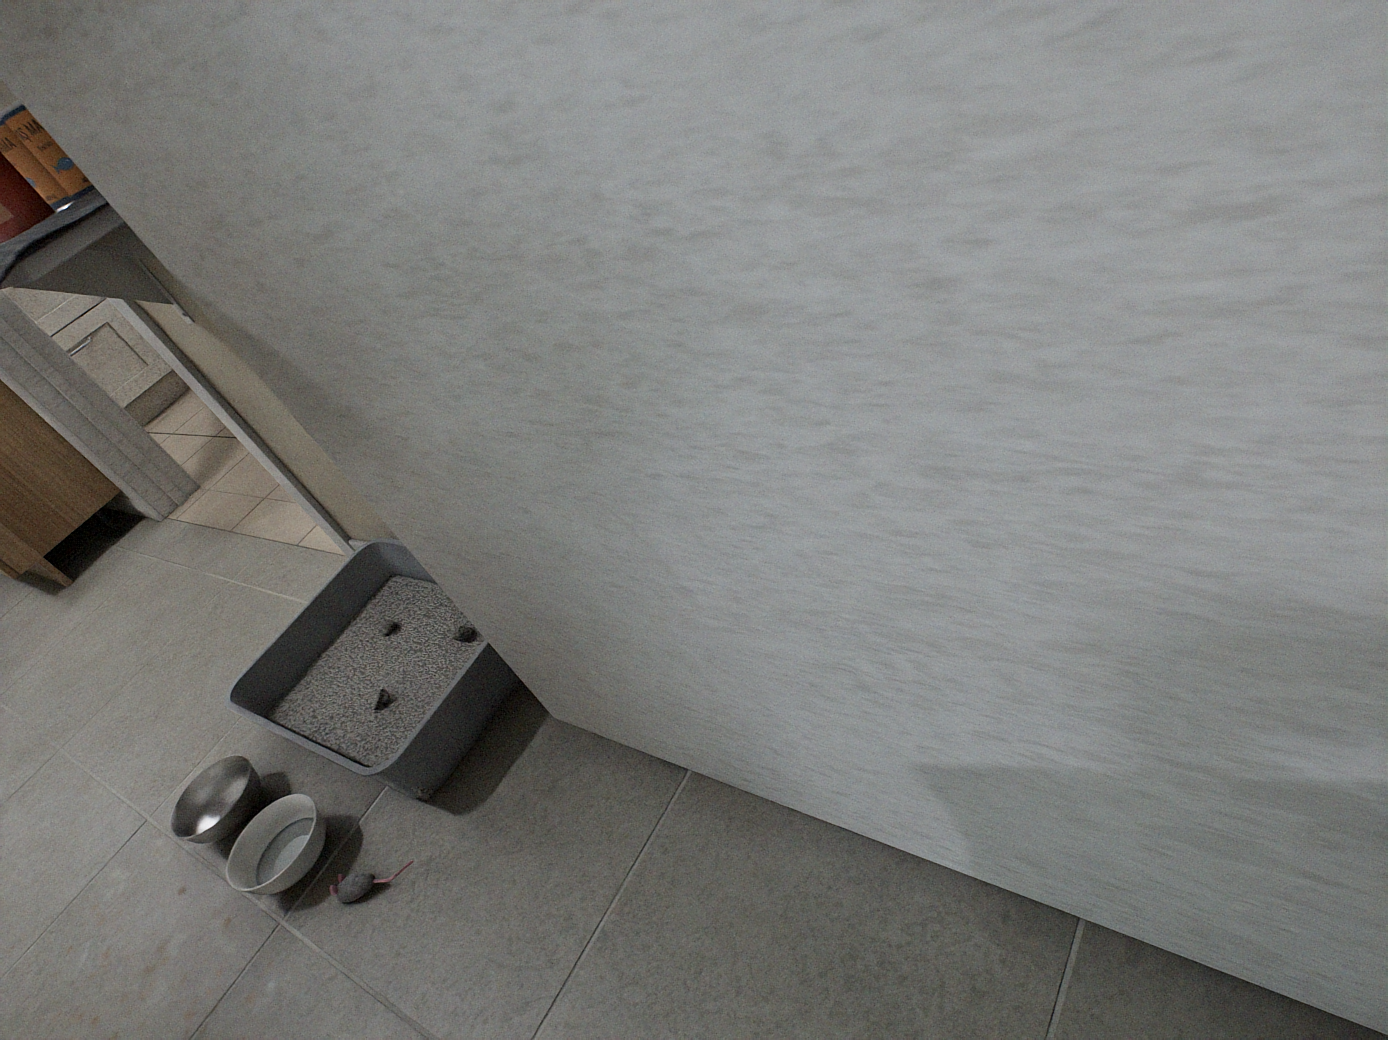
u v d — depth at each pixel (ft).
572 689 3.466
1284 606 1.269
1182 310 1.030
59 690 6.244
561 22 1.201
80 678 6.245
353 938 3.533
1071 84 0.916
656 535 2.146
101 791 5.073
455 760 3.982
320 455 4.792
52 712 6.043
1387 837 1.519
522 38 1.257
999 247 1.098
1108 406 1.182
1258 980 2.171
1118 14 0.849
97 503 7.748
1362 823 1.527
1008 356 1.210
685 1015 2.762
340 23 1.433
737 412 1.625
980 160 1.029
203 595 6.394
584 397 1.866
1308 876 1.730
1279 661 1.353
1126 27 0.853
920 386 1.338
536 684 3.691
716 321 1.475
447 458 2.478
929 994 2.516
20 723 6.121
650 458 1.903
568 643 3.085
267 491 7.322
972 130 1.008
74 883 4.548
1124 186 0.963
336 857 3.905
